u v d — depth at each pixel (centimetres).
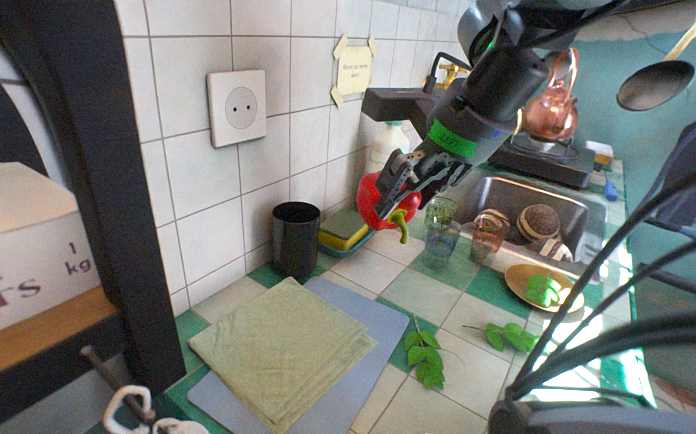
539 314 54.5
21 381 18.2
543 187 100.6
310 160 60.8
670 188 18.3
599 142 136.9
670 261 16.8
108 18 15.4
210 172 44.9
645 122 127.5
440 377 43.3
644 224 137.8
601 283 62.8
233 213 50.4
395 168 35.7
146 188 19.7
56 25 14.3
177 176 41.3
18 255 19.3
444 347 47.5
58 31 14.4
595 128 136.1
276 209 55.0
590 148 126.1
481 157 34.5
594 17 23.1
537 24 26.5
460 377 43.5
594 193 101.3
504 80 29.4
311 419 37.1
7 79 28.1
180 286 47.1
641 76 111.5
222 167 46.1
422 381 42.6
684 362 149.4
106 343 21.0
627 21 122.4
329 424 36.8
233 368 41.2
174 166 40.5
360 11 58.3
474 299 56.6
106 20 15.4
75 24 14.7
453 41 94.0
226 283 54.1
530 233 89.0
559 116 103.0
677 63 104.7
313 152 60.7
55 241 20.4
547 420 19.2
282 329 47.0
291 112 53.1
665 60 105.1
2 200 21.2
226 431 35.4
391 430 37.1
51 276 20.8
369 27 61.8
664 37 120.1
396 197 39.9
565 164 100.7
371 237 70.4
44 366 18.6
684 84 105.5
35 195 22.0
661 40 120.5
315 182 64.2
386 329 49.0
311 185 63.5
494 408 24.6
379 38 65.4
